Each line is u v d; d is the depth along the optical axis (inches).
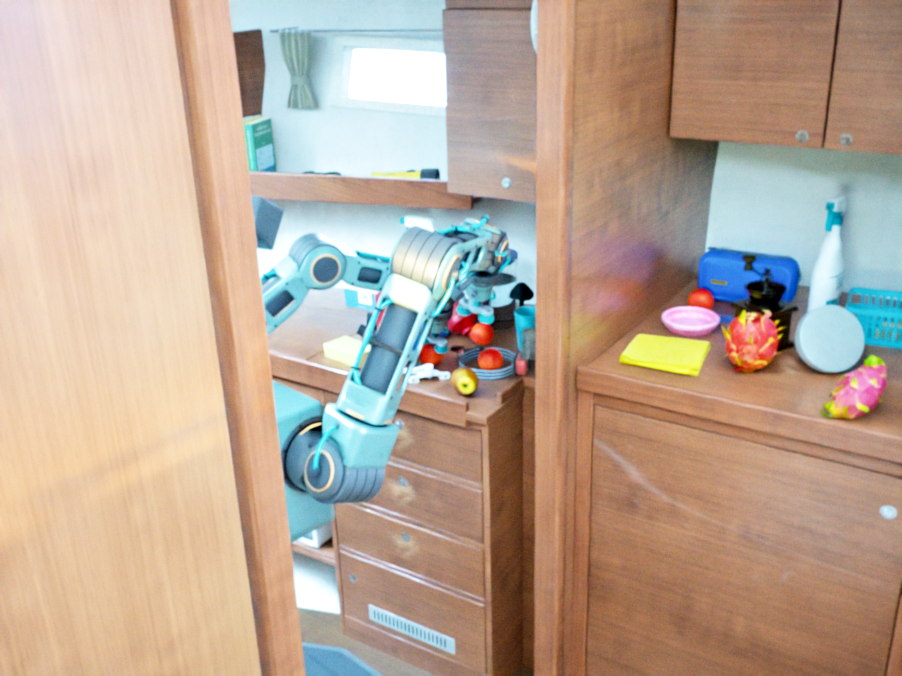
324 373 87.58
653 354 76.95
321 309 103.86
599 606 82.07
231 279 38.11
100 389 32.64
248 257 38.68
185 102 35.53
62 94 29.34
